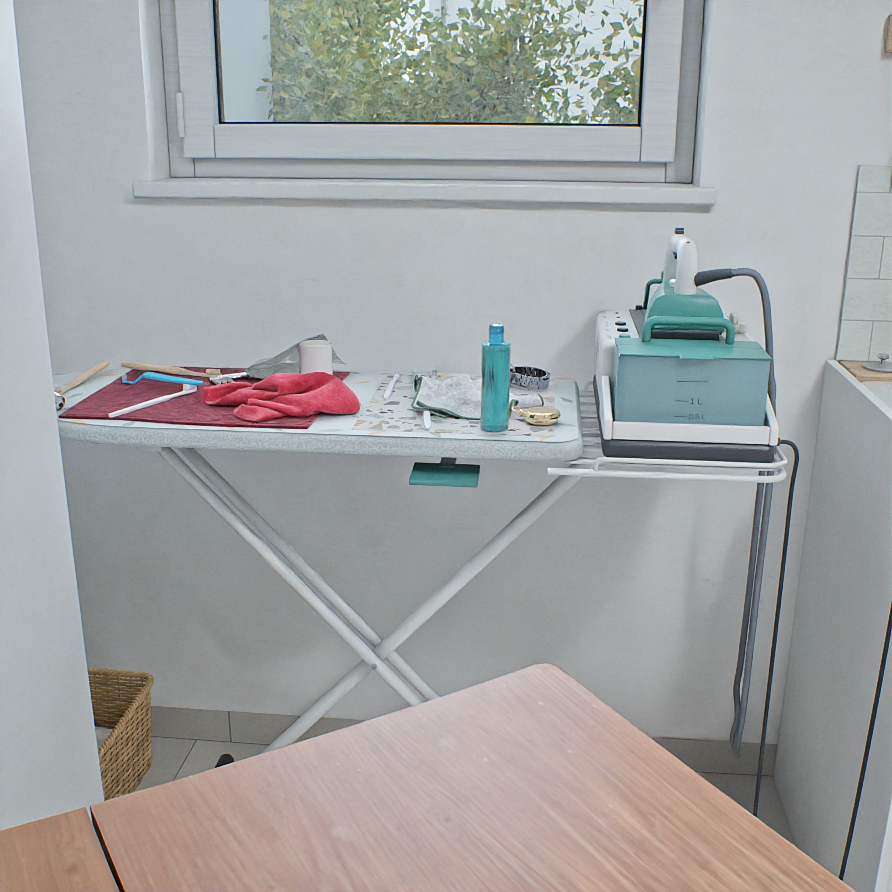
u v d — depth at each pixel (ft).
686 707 6.904
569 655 6.870
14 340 3.995
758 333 6.083
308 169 6.360
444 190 5.932
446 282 6.179
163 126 6.327
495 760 2.670
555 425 4.985
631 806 2.492
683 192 5.800
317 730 7.234
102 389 5.537
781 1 5.514
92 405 5.233
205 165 6.416
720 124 5.744
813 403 6.179
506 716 2.865
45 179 6.229
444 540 6.702
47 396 4.284
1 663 3.977
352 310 6.291
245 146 6.284
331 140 6.221
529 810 2.477
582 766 2.646
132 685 6.965
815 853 5.843
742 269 4.837
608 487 6.476
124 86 6.009
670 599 6.670
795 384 6.155
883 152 5.699
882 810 4.758
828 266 5.922
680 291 4.934
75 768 4.658
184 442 4.894
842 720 5.454
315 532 6.779
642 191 5.822
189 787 2.551
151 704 7.333
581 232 6.007
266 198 6.056
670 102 5.958
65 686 4.537
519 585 6.748
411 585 6.827
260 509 6.768
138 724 6.729
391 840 2.371
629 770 2.630
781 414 6.220
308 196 6.021
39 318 4.189
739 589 6.600
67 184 6.225
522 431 4.881
